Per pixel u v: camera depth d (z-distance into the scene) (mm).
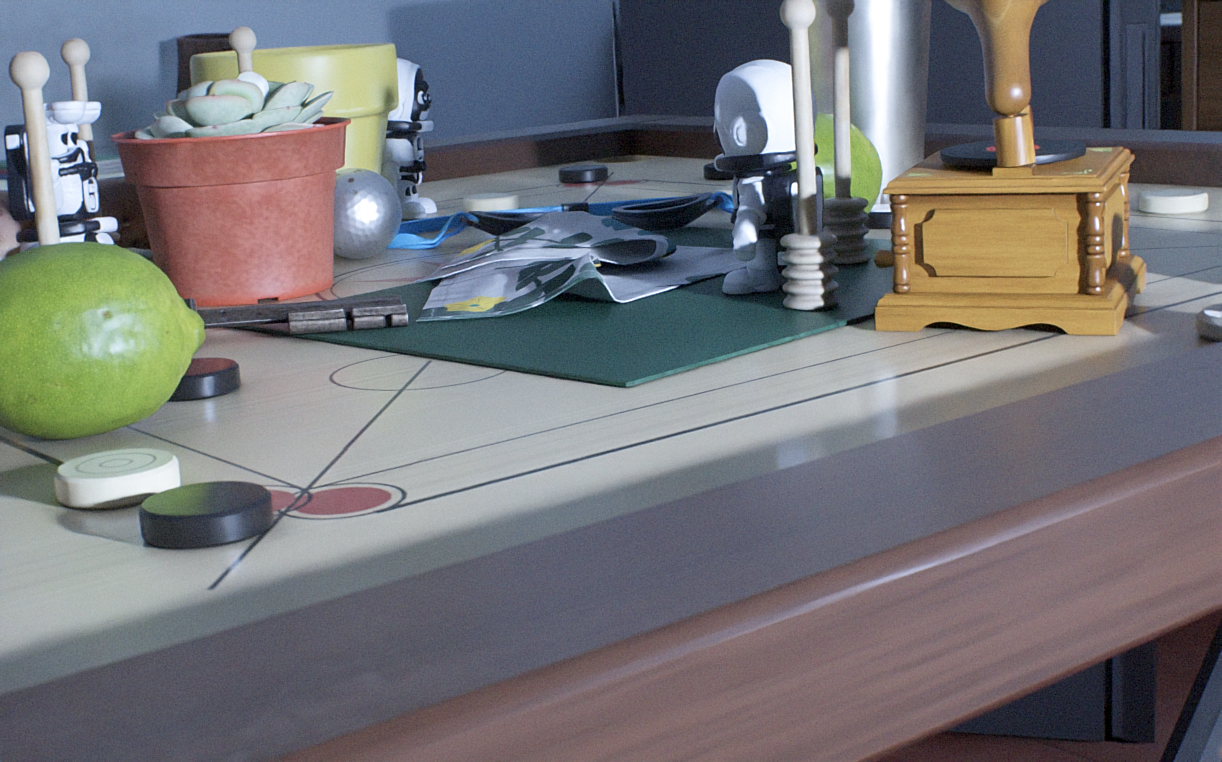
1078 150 614
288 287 759
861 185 801
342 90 884
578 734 274
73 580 401
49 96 2747
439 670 274
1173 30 2409
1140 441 378
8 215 852
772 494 356
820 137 795
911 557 320
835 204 744
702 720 290
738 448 479
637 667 281
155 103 2854
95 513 454
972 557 327
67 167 722
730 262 768
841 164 746
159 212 751
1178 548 368
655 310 674
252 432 529
